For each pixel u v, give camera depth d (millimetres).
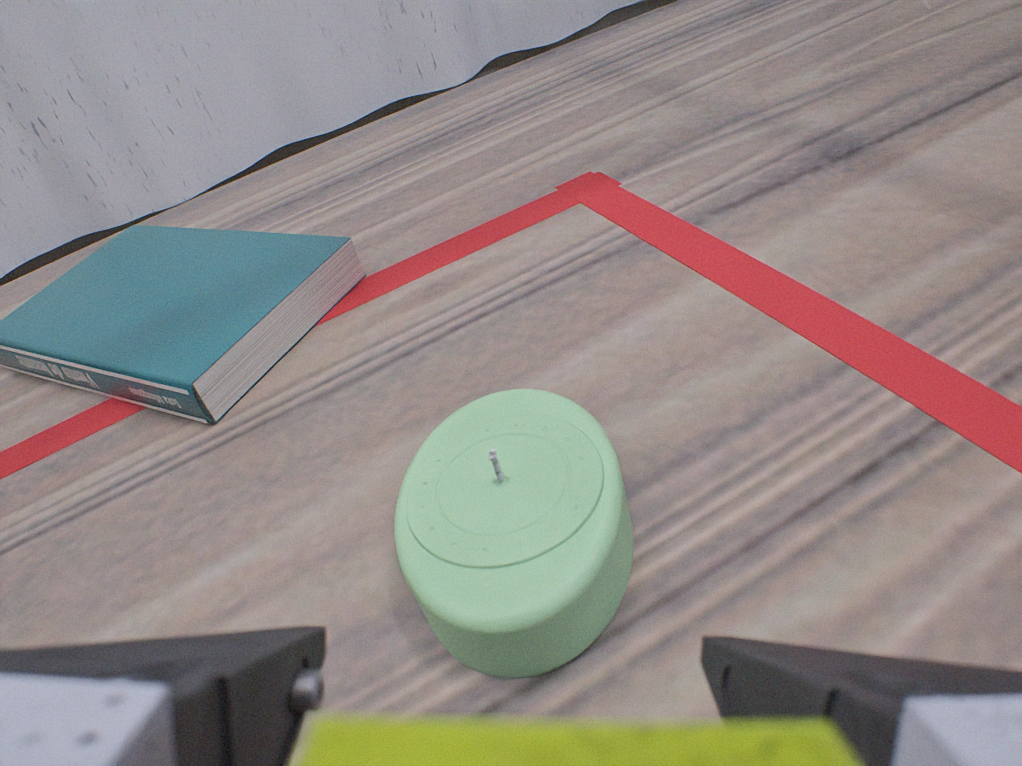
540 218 391
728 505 229
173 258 407
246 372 331
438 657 213
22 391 384
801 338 278
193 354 325
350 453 287
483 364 310
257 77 542
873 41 474
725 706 115
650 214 369
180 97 508
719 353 282
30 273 506
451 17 562
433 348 326
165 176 521
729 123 427
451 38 567
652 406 269
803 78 453
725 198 365
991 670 88
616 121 464
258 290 355
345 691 211
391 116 566
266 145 566
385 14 553
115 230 575
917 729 62
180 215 516
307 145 610
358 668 216
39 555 284
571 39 665
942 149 356
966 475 216
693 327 297
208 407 317
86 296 398
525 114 506
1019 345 249
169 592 255
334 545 254
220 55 519
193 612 246
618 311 316
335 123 571
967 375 245
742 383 267
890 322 273
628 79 514
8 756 52
